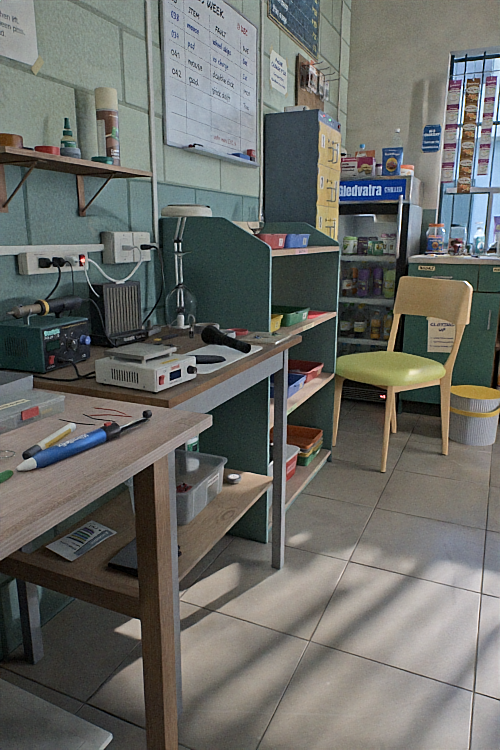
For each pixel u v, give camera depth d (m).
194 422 0.869
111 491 1.719
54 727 1.016
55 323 1.189
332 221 2.670
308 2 2.777
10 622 1.393
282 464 1.675
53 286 1.409
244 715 1.228
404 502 2.210
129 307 1.485
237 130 2.212
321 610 1.572
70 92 1.392
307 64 2.724
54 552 1.317
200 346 1.459
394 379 2.363
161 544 0.947
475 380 3.063
